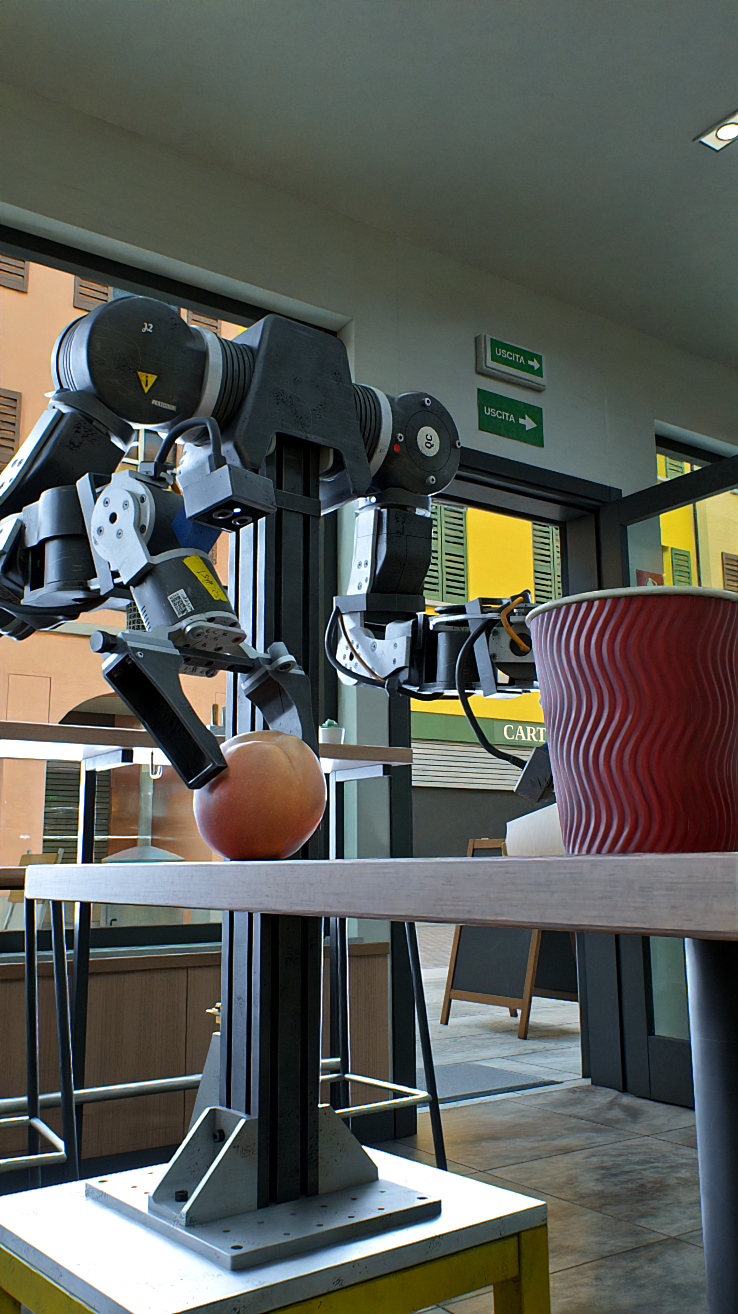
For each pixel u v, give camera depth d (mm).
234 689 966
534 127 3051
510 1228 861
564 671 408
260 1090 866
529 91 2909
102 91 2895
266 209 3280
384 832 3158
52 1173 2469
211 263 3134
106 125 3009
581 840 401
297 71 2828
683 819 384
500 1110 3339
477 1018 5352
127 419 890
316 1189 884
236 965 910
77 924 2533
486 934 5101
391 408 1053
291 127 3042
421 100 2939
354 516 3288
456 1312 1832
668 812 384
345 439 997
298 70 2824
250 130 3053
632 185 3315
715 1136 651
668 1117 3228
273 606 947
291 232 3321
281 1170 867
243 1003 895
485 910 367
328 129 3051
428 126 3043
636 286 3895
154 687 638
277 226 3294
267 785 605
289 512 974
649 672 389
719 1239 642
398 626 1017
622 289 3915
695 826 385
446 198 3372
